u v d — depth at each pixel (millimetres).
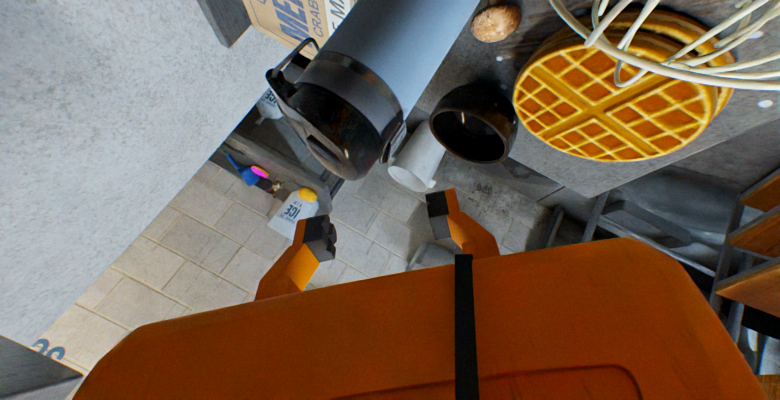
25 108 437
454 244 2418
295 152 2489
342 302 134
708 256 2179
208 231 2269
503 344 112
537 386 106
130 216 663
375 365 117
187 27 560
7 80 411
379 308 129
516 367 108
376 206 2438
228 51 659
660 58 323
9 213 487
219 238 2263
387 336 122
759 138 1431
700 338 104
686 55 322
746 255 1971
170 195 725
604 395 102
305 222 179
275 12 492
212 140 748
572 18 176
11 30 394
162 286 2154
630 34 223
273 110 2300
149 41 518
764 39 323
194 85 628
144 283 2155
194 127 681
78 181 539
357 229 2374
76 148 510
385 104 249
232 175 2394
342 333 126
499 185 2588
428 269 136
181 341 140
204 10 561
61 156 499
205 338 138
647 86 354
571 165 565
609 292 116
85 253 624
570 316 114
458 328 113
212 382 126
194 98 643
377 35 251
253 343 132
